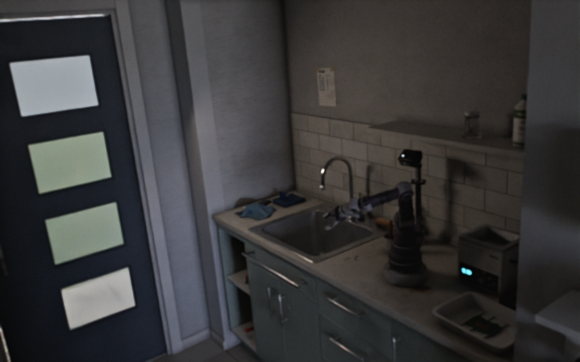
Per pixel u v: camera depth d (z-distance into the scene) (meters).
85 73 2.661
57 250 2.742
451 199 2.319
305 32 2.896
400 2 2.308
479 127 2.126
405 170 2.509
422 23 2.238
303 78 3.007
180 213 3.089
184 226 3.121
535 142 1.264
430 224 2.455
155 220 2.982
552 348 1.357
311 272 2.263
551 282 1.316
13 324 2.664
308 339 2.456
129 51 2.717
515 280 1.937
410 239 2.016
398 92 2.439
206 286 3.250
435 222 2.427
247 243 2.745
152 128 2.888
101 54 2.674
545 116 1.229
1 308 2.615
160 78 2.862
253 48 2.947
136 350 3.108
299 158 3.212
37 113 2.562
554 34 1.169
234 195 3.055
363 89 2.625
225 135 2.944
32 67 2.512
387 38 2.418
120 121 2.796
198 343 3.319
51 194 2.656
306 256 2.357
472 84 2.106
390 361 1.989
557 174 1.238
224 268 3.082
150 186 2.925
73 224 2.766
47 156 2.627
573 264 1.257
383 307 1.917
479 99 2.096
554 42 1.173
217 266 3.077
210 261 3.104
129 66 2.731
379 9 2.417
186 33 2.694
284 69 3.100
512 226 2.097
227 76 2.882
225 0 2.790
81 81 2.657
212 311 3.264
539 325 1.373
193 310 3.269
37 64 2.522
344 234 2.777
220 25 2.800
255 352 3.125
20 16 2.407
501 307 1.767
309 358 2.490
